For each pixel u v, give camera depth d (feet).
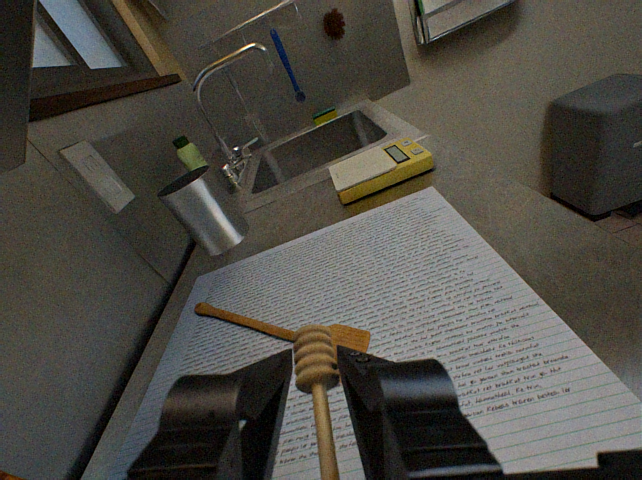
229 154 2.996
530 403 0.672
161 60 2.998
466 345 0.832
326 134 3.674
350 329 1.007
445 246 1.168
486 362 0.777
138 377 1.281
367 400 0.299
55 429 1.019
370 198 1.710
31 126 1.363
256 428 0.356
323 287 1.263
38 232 1.214
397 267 1.182
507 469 0.603
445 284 1.024
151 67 2.944
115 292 1.451
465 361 0.799
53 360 1.091
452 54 3.597
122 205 1.687
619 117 3.239
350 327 1.016
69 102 1.557
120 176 1.792
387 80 3.682
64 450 1.020
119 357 1.341
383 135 2.619
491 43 3.571
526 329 0.802
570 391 0.661
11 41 0.970
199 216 1.749
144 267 1.695
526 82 3.853
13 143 1.137
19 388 0.969
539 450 0.606
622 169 3.620
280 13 3.222
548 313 0.812
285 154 3.764
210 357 1.200
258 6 3.172
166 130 2.538
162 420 0.239
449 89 3.813
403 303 1.031
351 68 3.574
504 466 0.608
